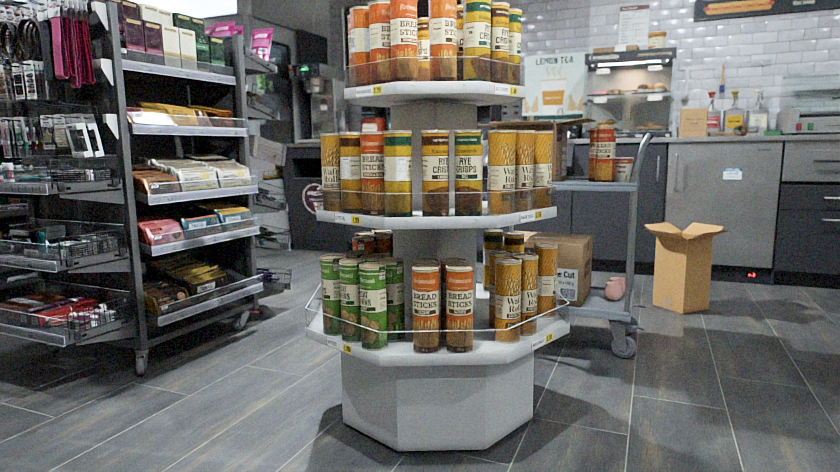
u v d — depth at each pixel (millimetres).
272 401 1984
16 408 1955
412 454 1630
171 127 2274
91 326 2049
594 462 1578
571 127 3950
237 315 2766
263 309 3125
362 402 1715
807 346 2459
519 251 2031
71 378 2208
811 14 3771
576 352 2418
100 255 2049
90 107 2154
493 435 1653
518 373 1723
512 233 2071
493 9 1567
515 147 1569
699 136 3642
